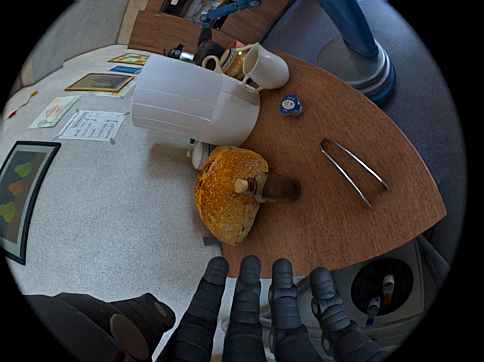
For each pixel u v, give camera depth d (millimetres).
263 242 234
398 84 285
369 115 95
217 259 103
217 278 89
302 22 833
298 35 947
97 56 645
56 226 151
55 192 181
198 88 211
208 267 99
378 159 91
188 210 407
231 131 285
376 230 85
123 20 775
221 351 179
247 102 259
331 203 140
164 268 277
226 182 213
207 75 218
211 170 233
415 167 51
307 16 735
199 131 273
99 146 339
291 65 194
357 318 252
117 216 282
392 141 74
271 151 241
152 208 351
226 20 1140
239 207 214
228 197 212
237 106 253
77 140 289
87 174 275
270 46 1402
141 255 265
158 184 401
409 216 53
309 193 170
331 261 124
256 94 272
